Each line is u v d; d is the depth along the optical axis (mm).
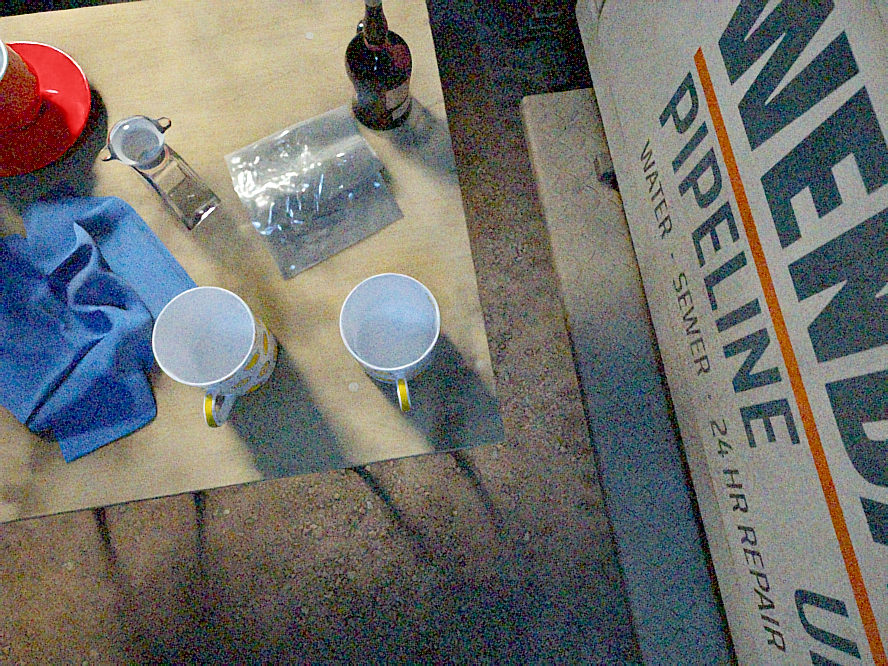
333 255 590
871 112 427
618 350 983
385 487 1311
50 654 1220
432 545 1284
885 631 491
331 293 580
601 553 1287
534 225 1464
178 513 1289
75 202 588
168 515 1288
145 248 586
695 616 888
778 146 533
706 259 684
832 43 453
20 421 538
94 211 578
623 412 958
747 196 589
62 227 575
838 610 545
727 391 682
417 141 621
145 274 580
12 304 570
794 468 579
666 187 755
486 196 1481
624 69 826
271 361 541
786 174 527
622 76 836
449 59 1572
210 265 585
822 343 513
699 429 771
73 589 1249
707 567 905
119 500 531
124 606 1244
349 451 545
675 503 927
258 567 1267
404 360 561
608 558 1285
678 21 668
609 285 1009
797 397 557
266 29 650
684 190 710
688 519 921
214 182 606
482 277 1431
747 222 594
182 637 1231
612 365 976
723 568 777
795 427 567
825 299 502
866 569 502
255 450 544
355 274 585
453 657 1233
